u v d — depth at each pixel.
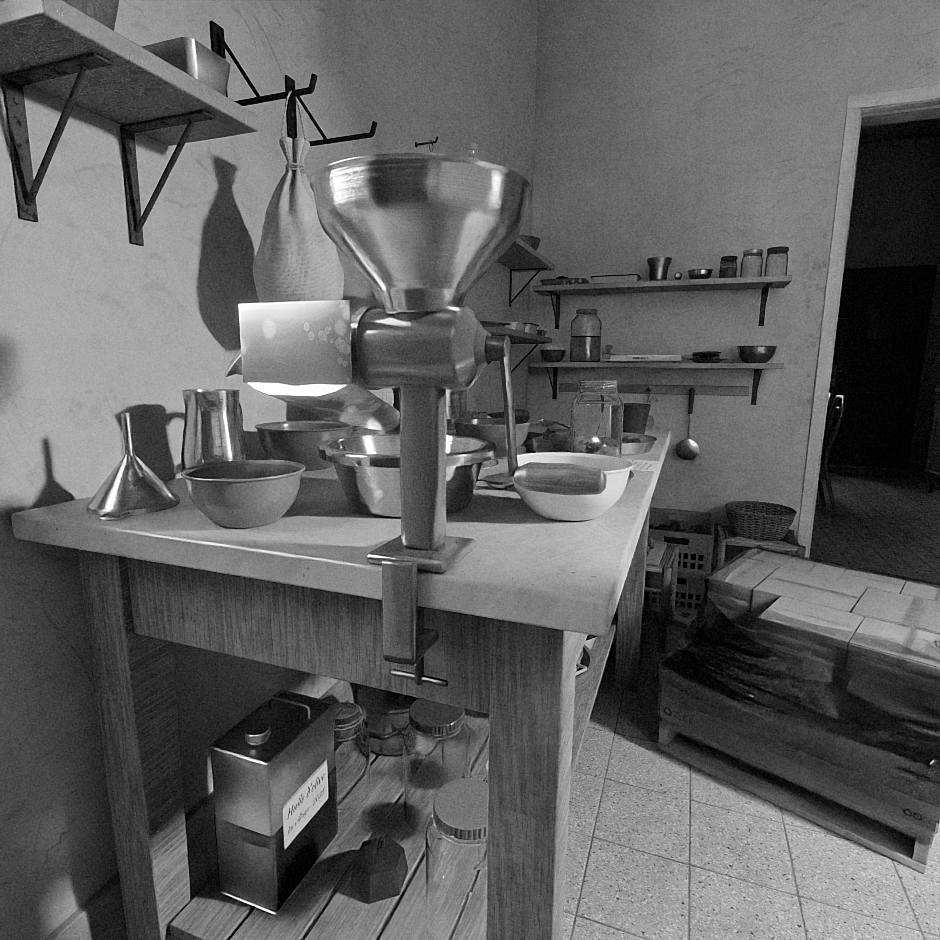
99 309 0.857
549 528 0.697
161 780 0.851
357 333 0.535
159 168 0.934
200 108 0.806
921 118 2.504
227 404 0.881
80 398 0.840
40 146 0.765
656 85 2.680
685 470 2.910
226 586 0.714
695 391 2.817
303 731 0.925
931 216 6.013
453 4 1.915
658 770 1.552
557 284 2.799
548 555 0.596
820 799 1.425
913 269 6.158
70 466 0.834
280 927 0.875
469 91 2.093
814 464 2.693
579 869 1.242
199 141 1.003
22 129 0.739
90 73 0.712
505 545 0.628
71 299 0.818
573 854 1.281
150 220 0.925
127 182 0.878
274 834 0.875
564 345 3.021
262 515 0.672
